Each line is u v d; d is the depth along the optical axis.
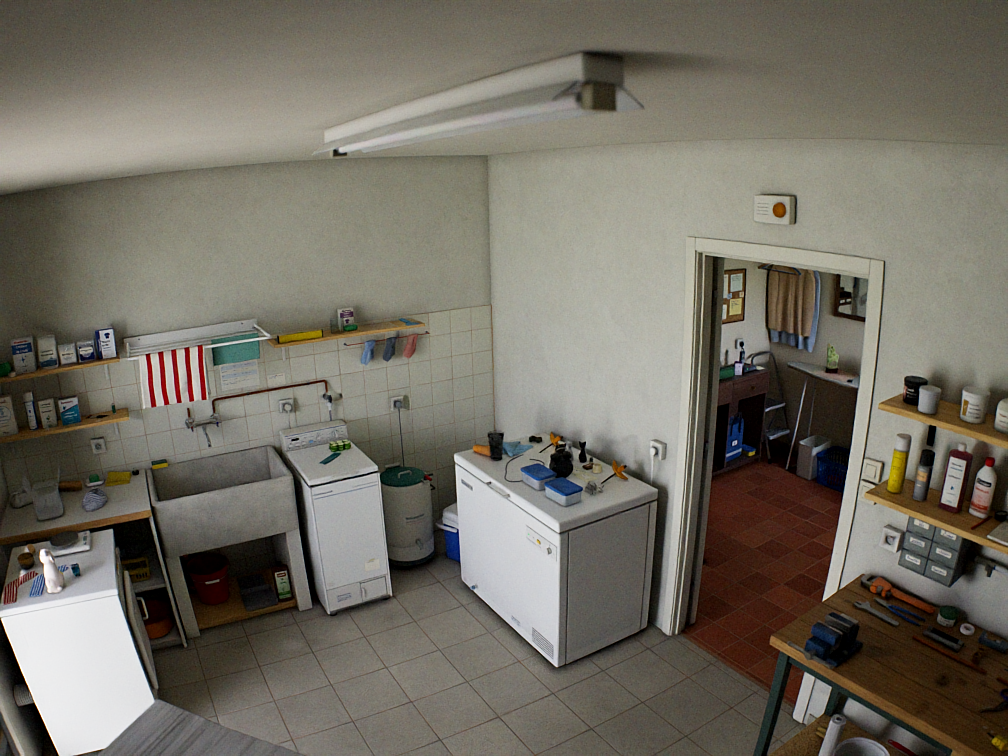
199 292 3.569
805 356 5.538
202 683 3.053
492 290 4.525
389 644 3.470
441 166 4.160
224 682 3.081
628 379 3.485
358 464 3.678
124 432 3.484
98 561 2.605
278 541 3.893
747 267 5.482
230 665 3.219
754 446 5.683
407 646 3.456
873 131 1.797
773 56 0.875
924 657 1.842
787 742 2.379
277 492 3.482
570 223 3.687
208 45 0.714
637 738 2.740
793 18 0.648
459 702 3.027
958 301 1.919
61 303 3.161
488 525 3.599
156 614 3.488
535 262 4.040
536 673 3.229
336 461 3.721
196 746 1.167
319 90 1.186
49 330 3.151
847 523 2.425
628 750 2.671
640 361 3.383
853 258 2.248
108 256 3.252
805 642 2.027
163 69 0.803
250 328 3.741
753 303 5.616
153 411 3.555
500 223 4.305
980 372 1.882
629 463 3.580
